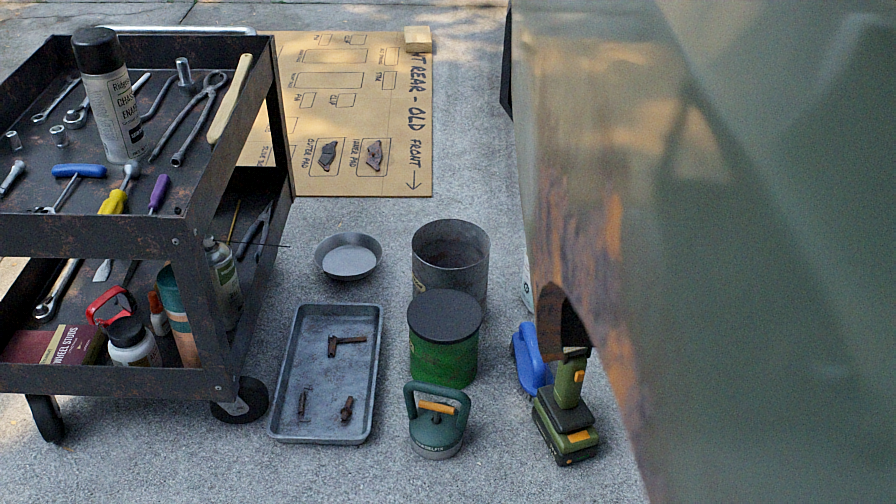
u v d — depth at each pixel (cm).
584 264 34.4
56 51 132.4
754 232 15.7
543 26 51.0
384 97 217.1
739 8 18.4
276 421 123.5
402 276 155.5
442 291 131.2
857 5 12.3
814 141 14.1
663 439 21.6
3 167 109.1
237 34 137.3
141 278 132.8
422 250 145.3
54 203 102.0
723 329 17.3
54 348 114.4
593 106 33.3
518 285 153.9
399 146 195.4
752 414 15.5
